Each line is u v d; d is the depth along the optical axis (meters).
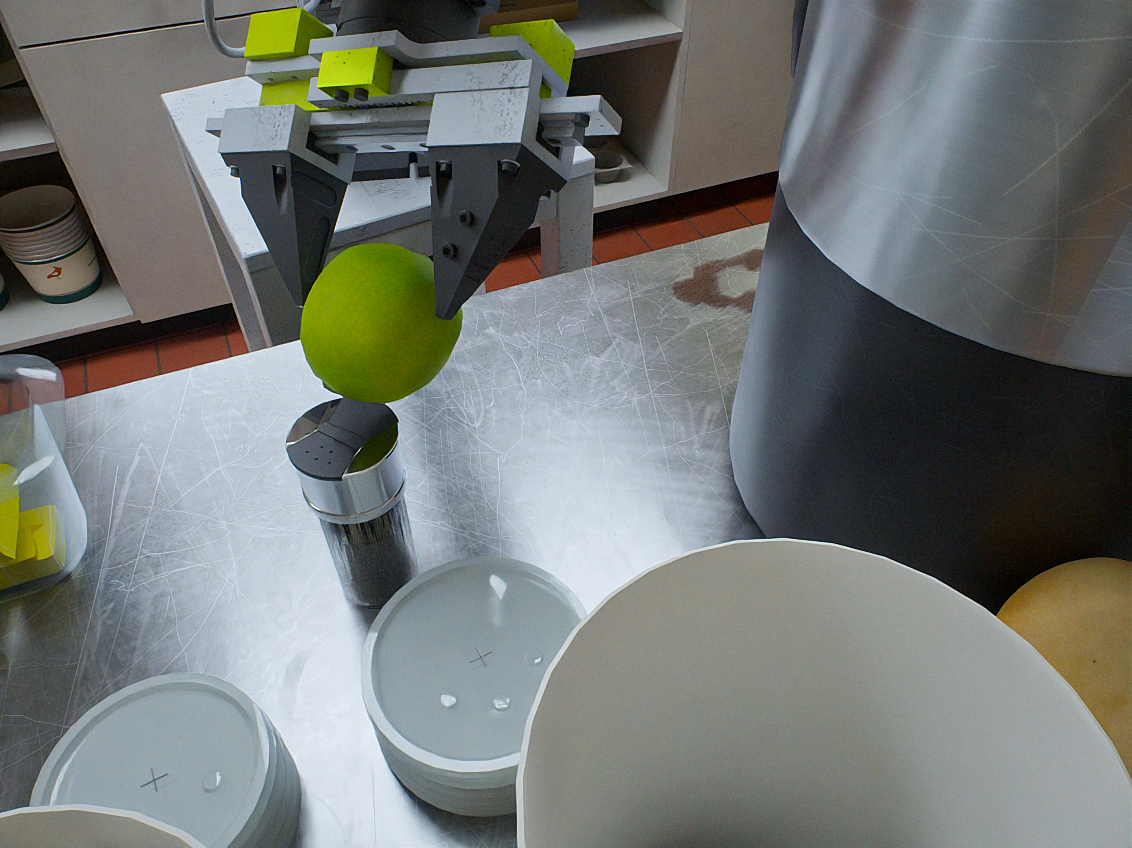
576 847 0.204
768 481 0.468
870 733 0.206
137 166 1.646
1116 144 0.259
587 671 0.174
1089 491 0.356
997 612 0.424
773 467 0.458
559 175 0.338
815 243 0.366
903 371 0.354
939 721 0.188
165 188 1.695
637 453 0.538
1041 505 0.365
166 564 0.480
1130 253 0.278
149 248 1.763
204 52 1.560
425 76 0.332
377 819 0.385
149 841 0.133
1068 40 0.249
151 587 0.469
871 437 0.385
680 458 0.536
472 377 0.586
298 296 0.381
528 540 0.492
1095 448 0.338
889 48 0.295
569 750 0.180
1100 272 0.285
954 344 0.332
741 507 0.509
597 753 0.198
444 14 0.345
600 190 2.223
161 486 0.519
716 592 0.187
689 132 2.128
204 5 0.495
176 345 1.977
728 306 0.641
